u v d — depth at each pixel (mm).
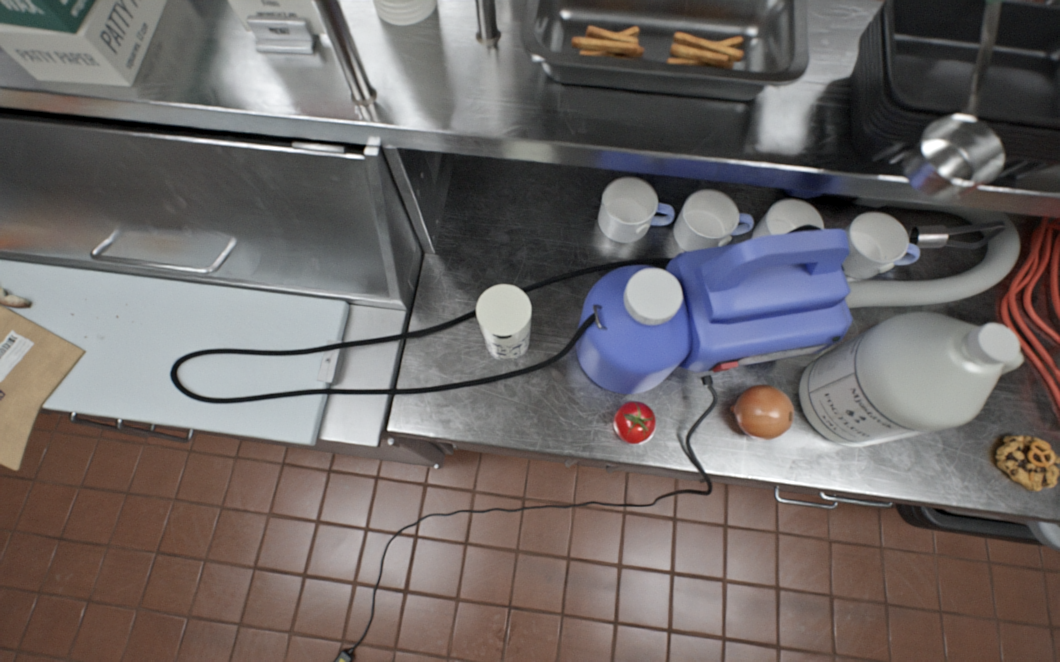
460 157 1016
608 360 734
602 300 737
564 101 645
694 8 658
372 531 1668
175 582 1627
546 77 658
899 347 647
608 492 1694
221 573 1634
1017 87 582
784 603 1585
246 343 861
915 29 596
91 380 845
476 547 1648
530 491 1698
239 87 660
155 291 892
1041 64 592
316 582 1621
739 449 835
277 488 1713
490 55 670
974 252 937
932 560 1616
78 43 603
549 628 1574
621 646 1554
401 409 863
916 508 1289
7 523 1690
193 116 668
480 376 879
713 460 830
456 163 1012
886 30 551
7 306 883
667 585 1604
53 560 1653
